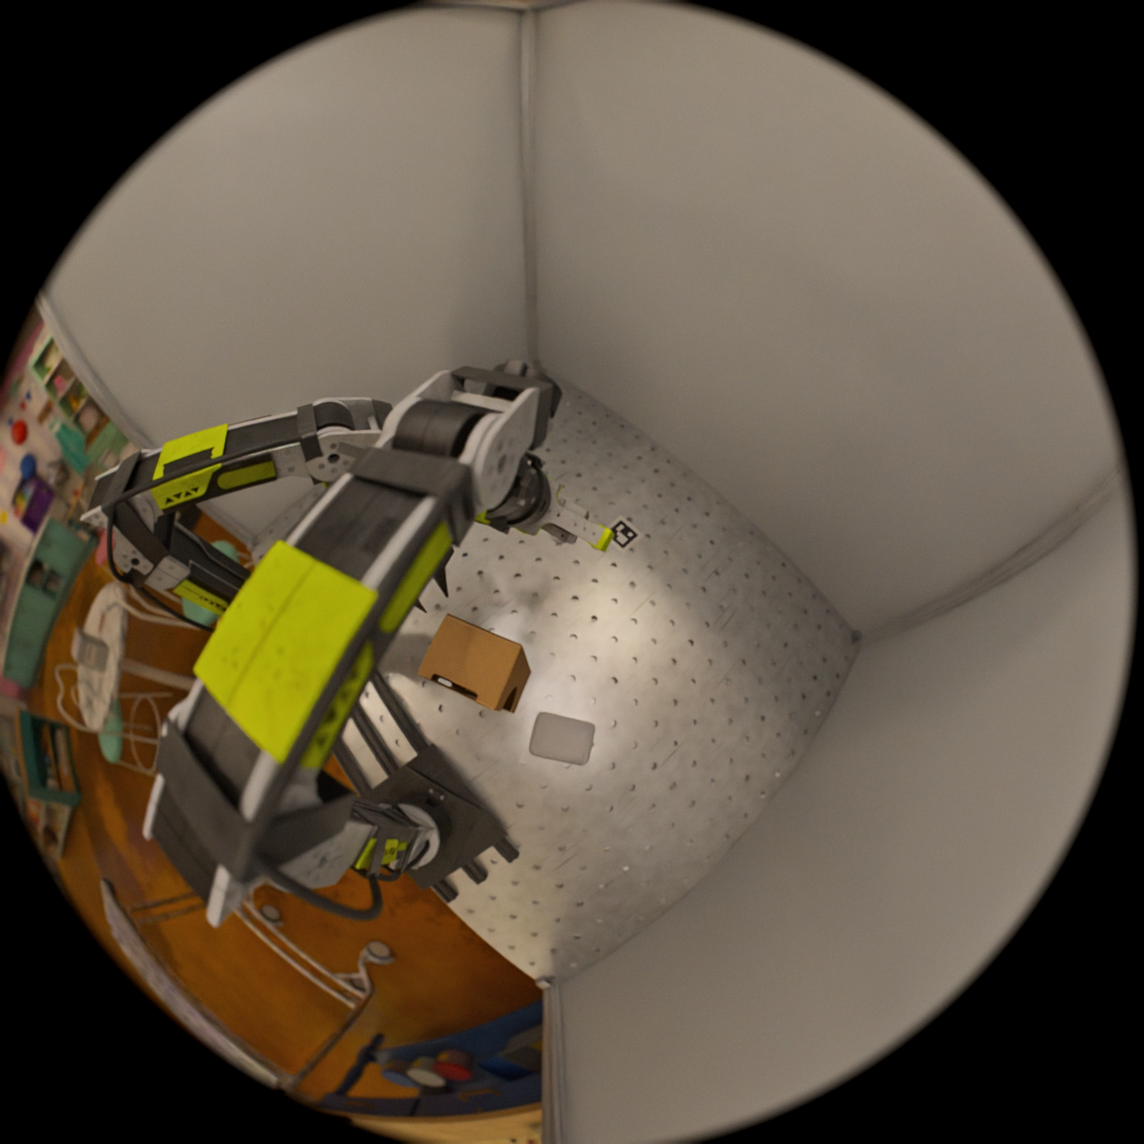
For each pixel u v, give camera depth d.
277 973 0.512
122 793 0.716
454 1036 0.440
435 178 0.334
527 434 0.208
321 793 0.140
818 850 0.269
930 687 0.290
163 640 1.232
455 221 0.442
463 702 0.533
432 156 0.287
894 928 0.082
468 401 0.215
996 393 0.135
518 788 0.477
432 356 0.692
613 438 0.780
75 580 1.323
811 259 0.252
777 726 0.511
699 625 0.593
